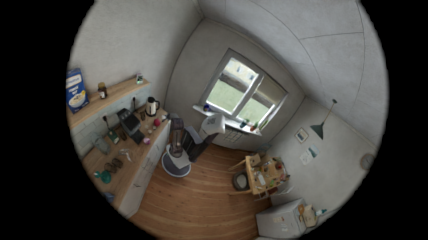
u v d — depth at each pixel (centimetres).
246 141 198.6
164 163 65.2
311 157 62.4
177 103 153.8
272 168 97.7
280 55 105.1
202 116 165.1
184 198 33.4
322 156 40.4
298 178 51.4
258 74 150.5
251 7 42.0
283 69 137.0
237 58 138.1
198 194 51.6
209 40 117.8
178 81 138.9
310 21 17.0
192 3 49.3
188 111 160.6
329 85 43.9
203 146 46.7
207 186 75.1
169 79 134.5
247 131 167.5
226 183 94.6
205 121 43.6
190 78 138.5
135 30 18.8
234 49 125.1
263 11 40.2
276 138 192.9
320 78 55.8
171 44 81.8
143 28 24.9
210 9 67.6
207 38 116.3
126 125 23.6
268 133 193.9
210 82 152.9
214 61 131.0
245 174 123.2
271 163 112.6
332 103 52.7
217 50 124.8
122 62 21.7
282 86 149.4
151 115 71.2
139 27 20.5
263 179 70.5
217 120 41.4
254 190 49.1
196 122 170.4
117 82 21.9
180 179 65.4
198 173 96.4
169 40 72.0
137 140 32.7
